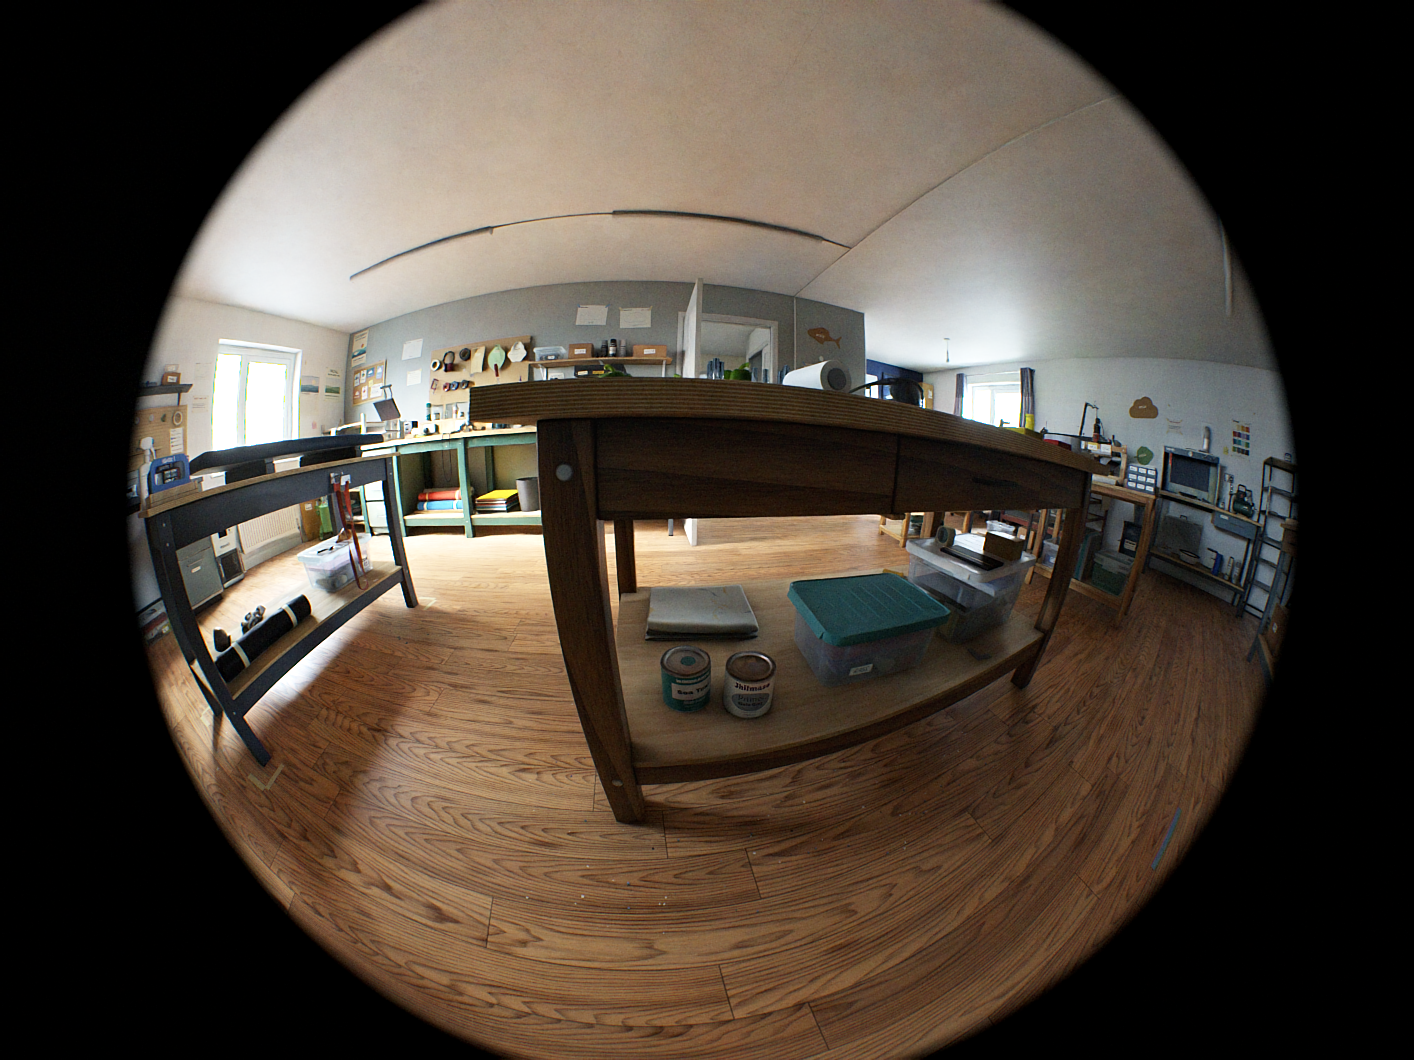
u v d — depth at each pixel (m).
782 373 0.612
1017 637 0.748
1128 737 0.297
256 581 0.779
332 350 1.779
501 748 0.643
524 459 2.894
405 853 0.222
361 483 0.887
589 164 1.048
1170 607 0.716
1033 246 1.016
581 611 0.385
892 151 0.808
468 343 2.492
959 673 0.659
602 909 0.286
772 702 0.651
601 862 0.397
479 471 2.818
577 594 0.379
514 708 0.805
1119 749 0.290
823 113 0.677
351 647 0.783
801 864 0.407
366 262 1.079
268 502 0.380
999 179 0.658
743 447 0.389
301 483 0.538
